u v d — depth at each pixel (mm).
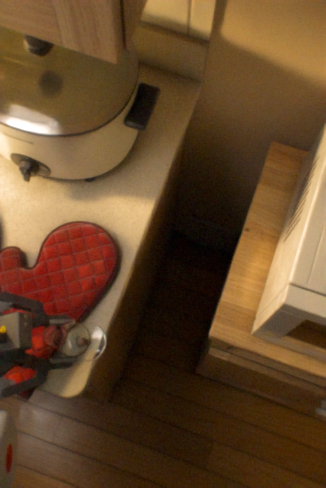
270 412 1804
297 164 1183
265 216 1147
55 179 1041
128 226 1015
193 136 1347
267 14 922
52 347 927
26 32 587
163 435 1778
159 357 1849
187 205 1743
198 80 1103
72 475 1741
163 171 1049
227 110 1201
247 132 1253
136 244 1005
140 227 1015
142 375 1831
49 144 896
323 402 1402
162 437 1776
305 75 1022
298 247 827
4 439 634
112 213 1022
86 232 982
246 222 1143
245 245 1128
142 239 1015
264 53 1005
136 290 1435
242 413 1802
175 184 1507
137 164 1053
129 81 891
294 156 1188
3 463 630
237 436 1781
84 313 949
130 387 1820
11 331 676
